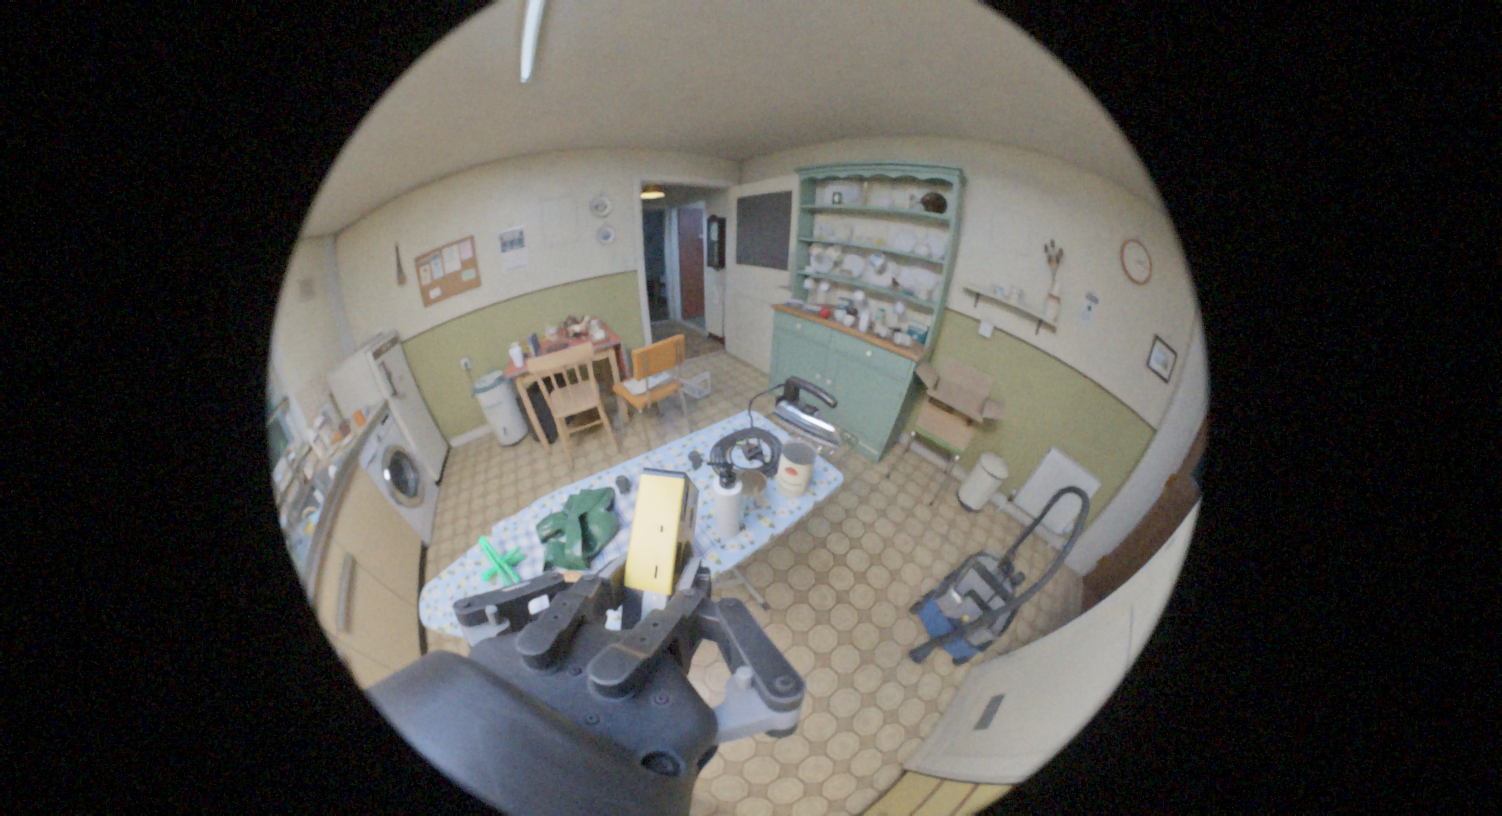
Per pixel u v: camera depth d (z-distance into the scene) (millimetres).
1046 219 616
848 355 1744
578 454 1838
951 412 1248
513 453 1770
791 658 824
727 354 3424
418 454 1103
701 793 279
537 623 55
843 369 1824
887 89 612
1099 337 570
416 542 757
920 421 1427
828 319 1811
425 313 1157
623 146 1549
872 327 1702
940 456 1743
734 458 666
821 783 298
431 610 204
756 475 544
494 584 316
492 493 1406
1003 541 1118
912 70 395
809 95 855
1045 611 603
